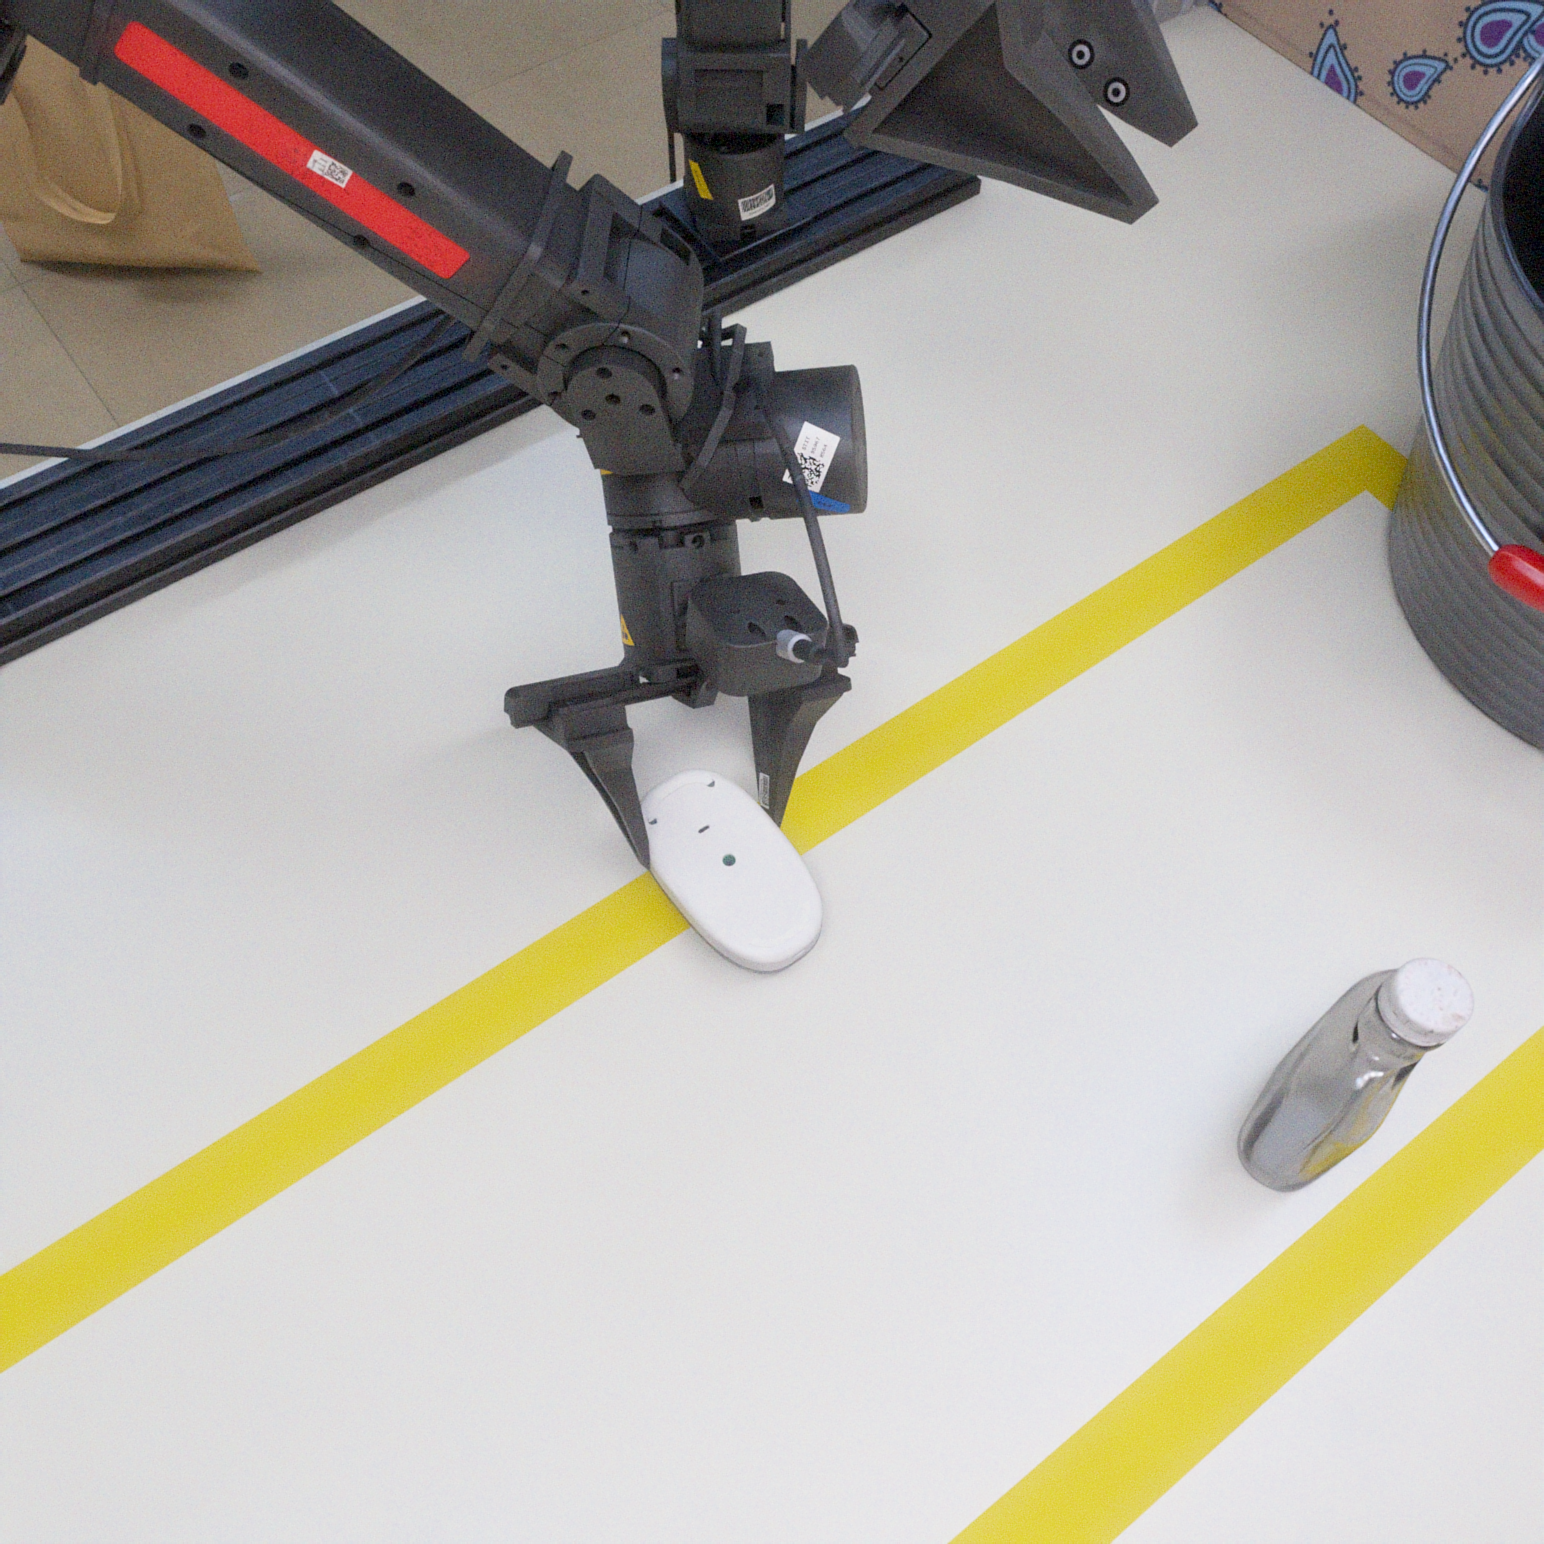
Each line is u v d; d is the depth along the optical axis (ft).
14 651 2.446
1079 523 2.643
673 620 2.008
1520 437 1.997
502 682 2.451
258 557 2.587
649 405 1.787
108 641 2.489
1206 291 2.968
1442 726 2.419
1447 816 2.329
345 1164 2.025
